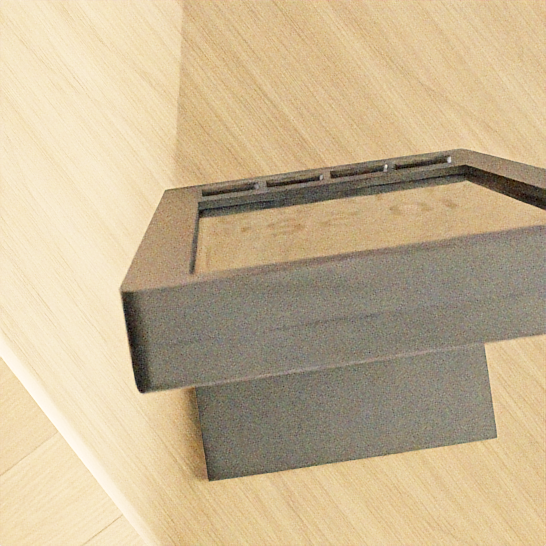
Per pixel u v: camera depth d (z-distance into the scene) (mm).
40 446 1009
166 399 217
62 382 216
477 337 107
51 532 1009
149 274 112
